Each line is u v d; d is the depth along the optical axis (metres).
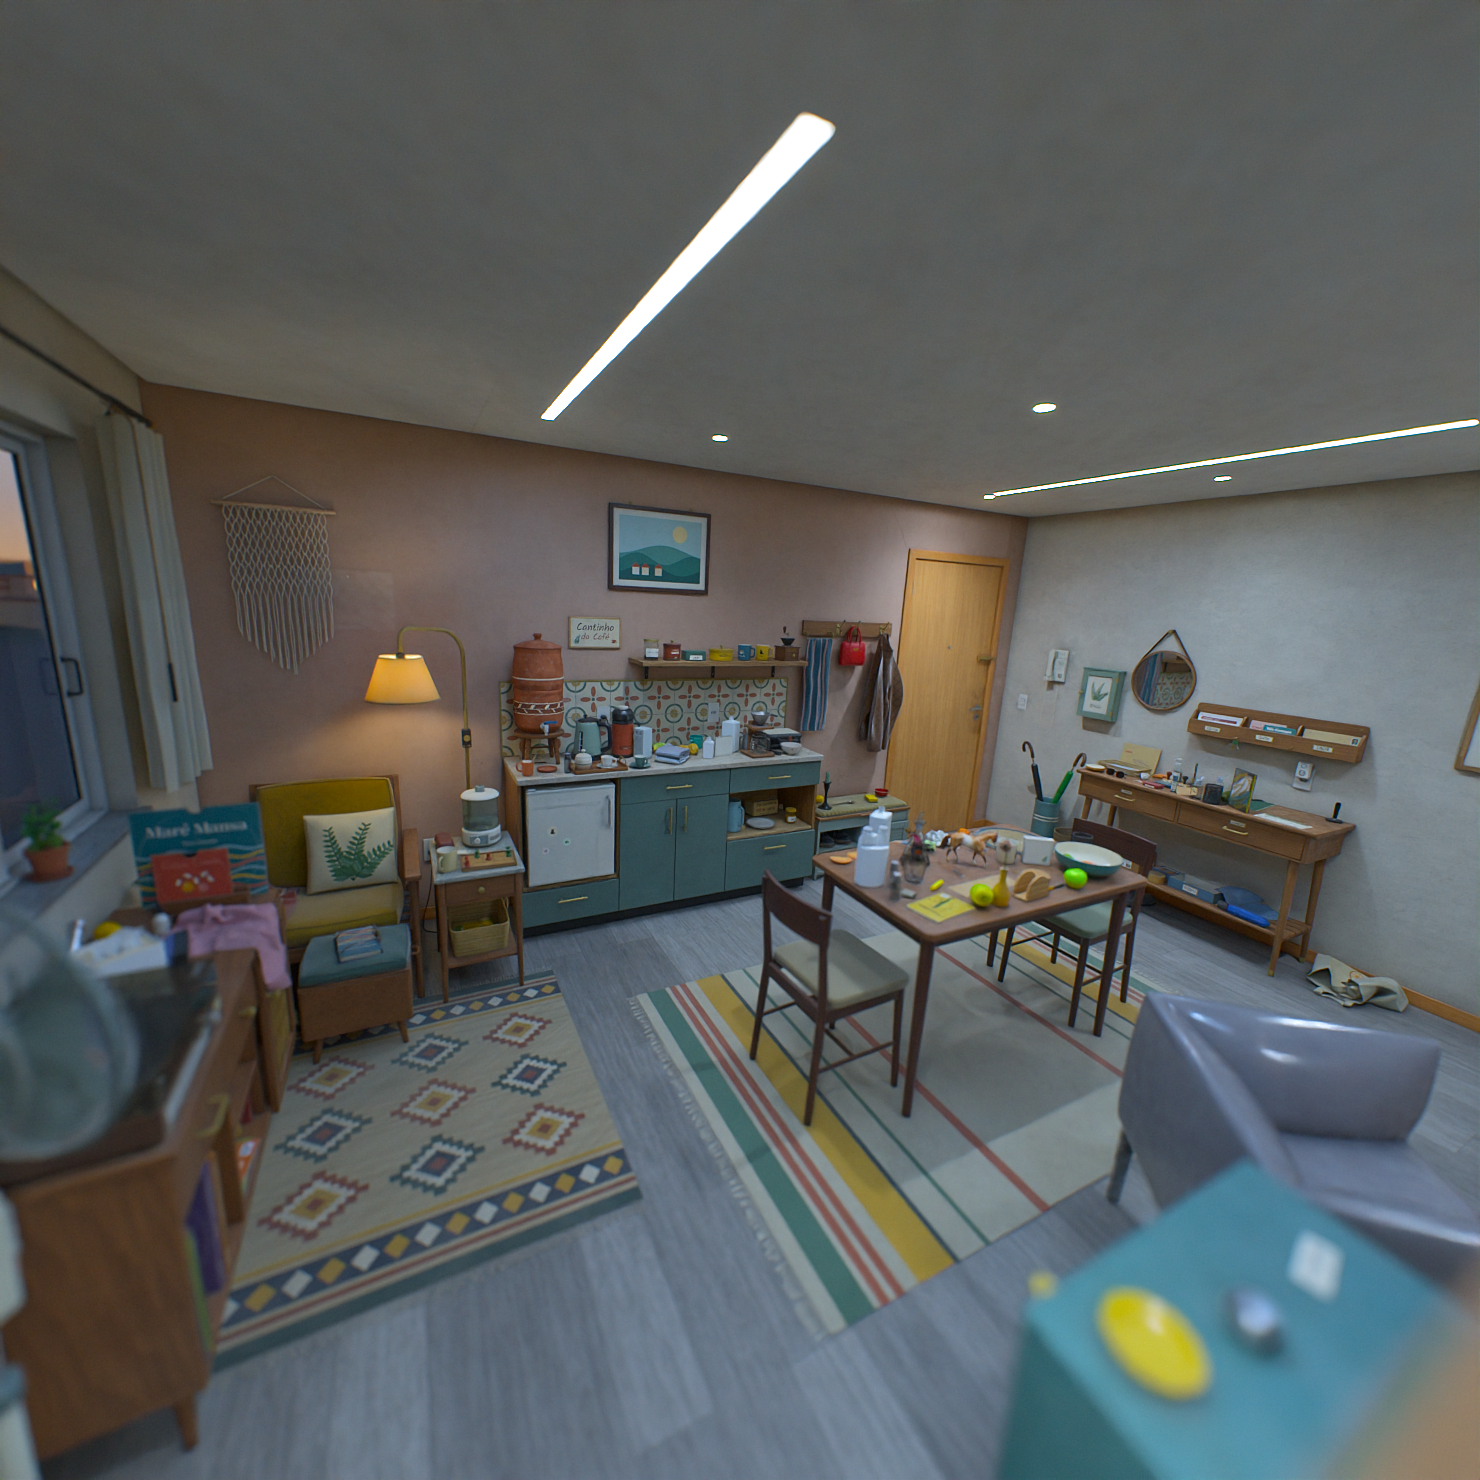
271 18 0.845
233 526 2.737
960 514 4.539
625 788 3.320
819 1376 1.511
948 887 2.412
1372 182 1.049
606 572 3.493
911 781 4.895
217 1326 1.389
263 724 2.936
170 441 2.592
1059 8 0.773
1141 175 1.053
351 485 2.892
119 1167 1.139
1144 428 2.434
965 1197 1.980
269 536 2.799
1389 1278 0.762
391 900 2.798
